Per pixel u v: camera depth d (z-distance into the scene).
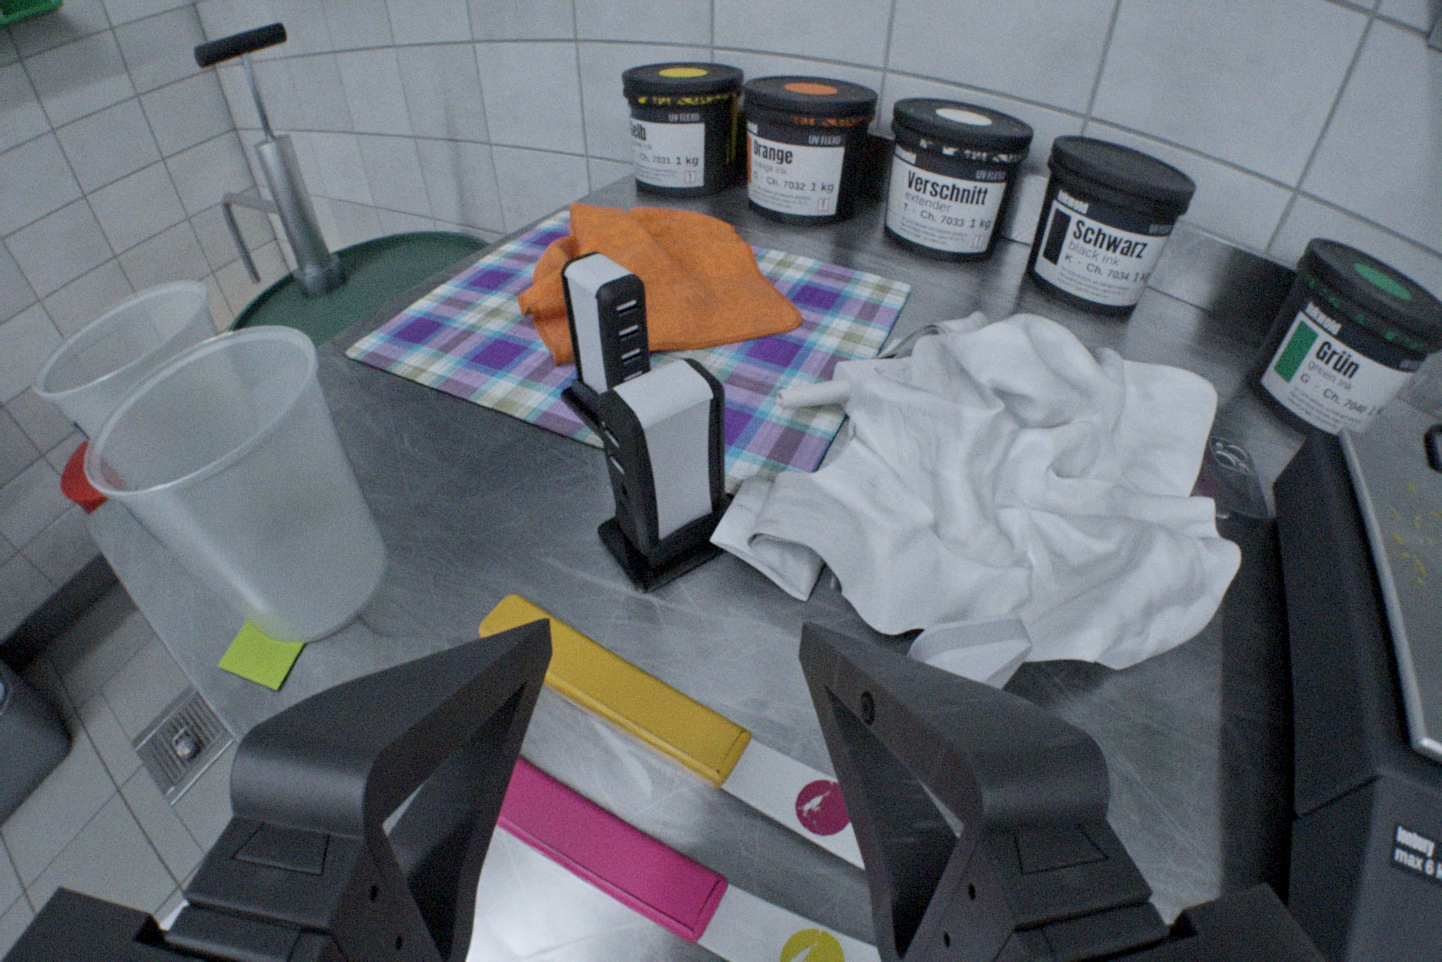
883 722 0.097
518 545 0.292
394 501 0.310
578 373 0.347
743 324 0.417
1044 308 0.466
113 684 1.100
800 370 0.387
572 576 0.281
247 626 0.251
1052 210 0.447
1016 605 0.262
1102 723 0.231
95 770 0.959
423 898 0.086
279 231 1.370
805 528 0.261
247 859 0.056
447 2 0.701
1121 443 0.324
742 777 0.212
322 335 0.670
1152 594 0.218
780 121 0.481
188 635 0.246
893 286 0.470
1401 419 0.397
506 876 0.191
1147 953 0.052
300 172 0.647
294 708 0.073
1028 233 0.547
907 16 0.485
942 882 0.075
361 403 0.367
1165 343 0.443
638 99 0.530
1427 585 0.189
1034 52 0.452
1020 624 0.204
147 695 1.094
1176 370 0.319
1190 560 0.221
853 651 0.118
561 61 0.693
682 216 0.518
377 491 0.314
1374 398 0.324
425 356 0.397
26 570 1.063
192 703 1.092
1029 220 0.539
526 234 0.532
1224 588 0.234
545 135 0.785
